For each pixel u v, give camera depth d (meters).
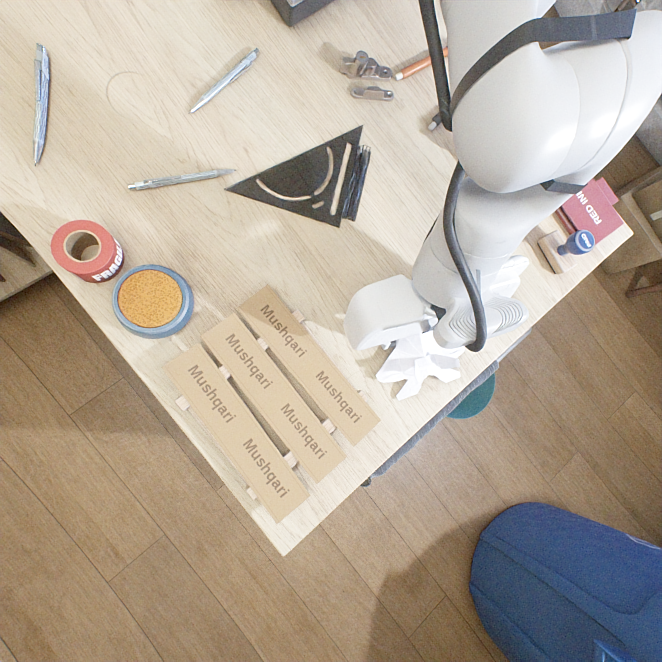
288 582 1.309
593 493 1.581
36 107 0.465
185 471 1.285
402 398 0.514
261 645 1.271
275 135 0.529
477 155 0.239
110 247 0.432
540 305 0.582
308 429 0.474
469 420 1.511
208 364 0.458
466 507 1.466
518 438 1.544
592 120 0.222
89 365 1.266
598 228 0.596
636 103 0.227
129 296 0.441
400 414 0.518
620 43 0.222
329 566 1.341
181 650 1.226
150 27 0.512
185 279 0.483
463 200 0.304
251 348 0.471
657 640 0.902
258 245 0.506
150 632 1.215
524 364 1.589
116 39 0.502
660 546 1.604
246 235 0.505
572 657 1.021
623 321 1.713
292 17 0.532
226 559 1.279
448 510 1.450
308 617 1.308
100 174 0.477
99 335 1.282
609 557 1.081
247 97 0.528
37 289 1.263
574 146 0.227
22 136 0.466
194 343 0.476
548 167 0.231
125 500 1.240
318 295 0.515
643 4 1.619
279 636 1.284
